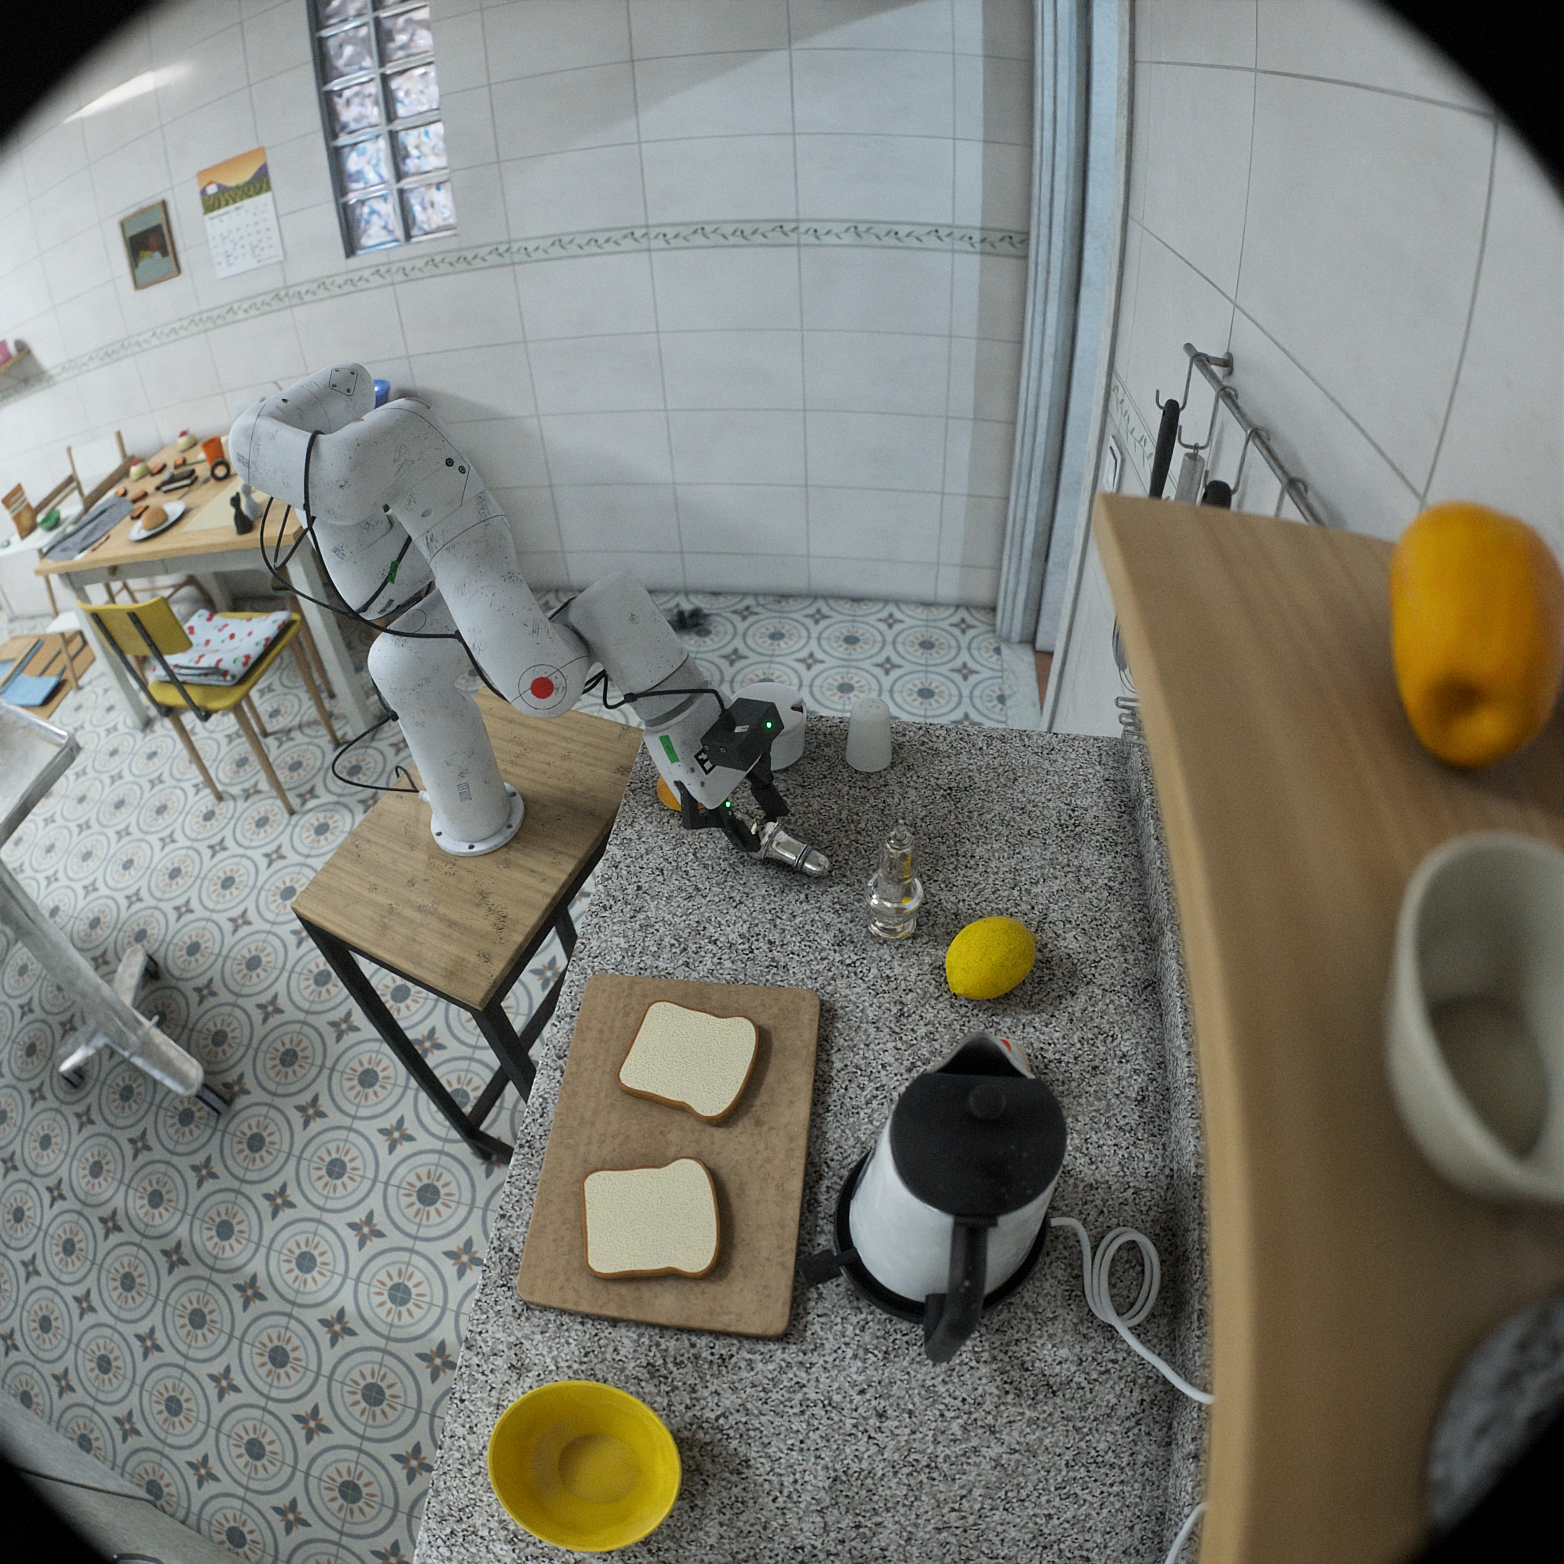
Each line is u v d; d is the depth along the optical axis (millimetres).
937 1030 847
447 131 1862
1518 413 291
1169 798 271
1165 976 839
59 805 2434
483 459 2669
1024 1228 552
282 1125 1697
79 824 2365
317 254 2145
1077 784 1057
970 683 2578
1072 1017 844
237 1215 1539
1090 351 1961
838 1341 645
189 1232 1496
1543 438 274
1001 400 2315
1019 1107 557
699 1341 650
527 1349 642
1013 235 1954
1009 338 2175
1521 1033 177
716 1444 585
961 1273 498
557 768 1207
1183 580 338
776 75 1713
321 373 739
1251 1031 202
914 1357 630
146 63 1535
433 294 2252
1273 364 608
